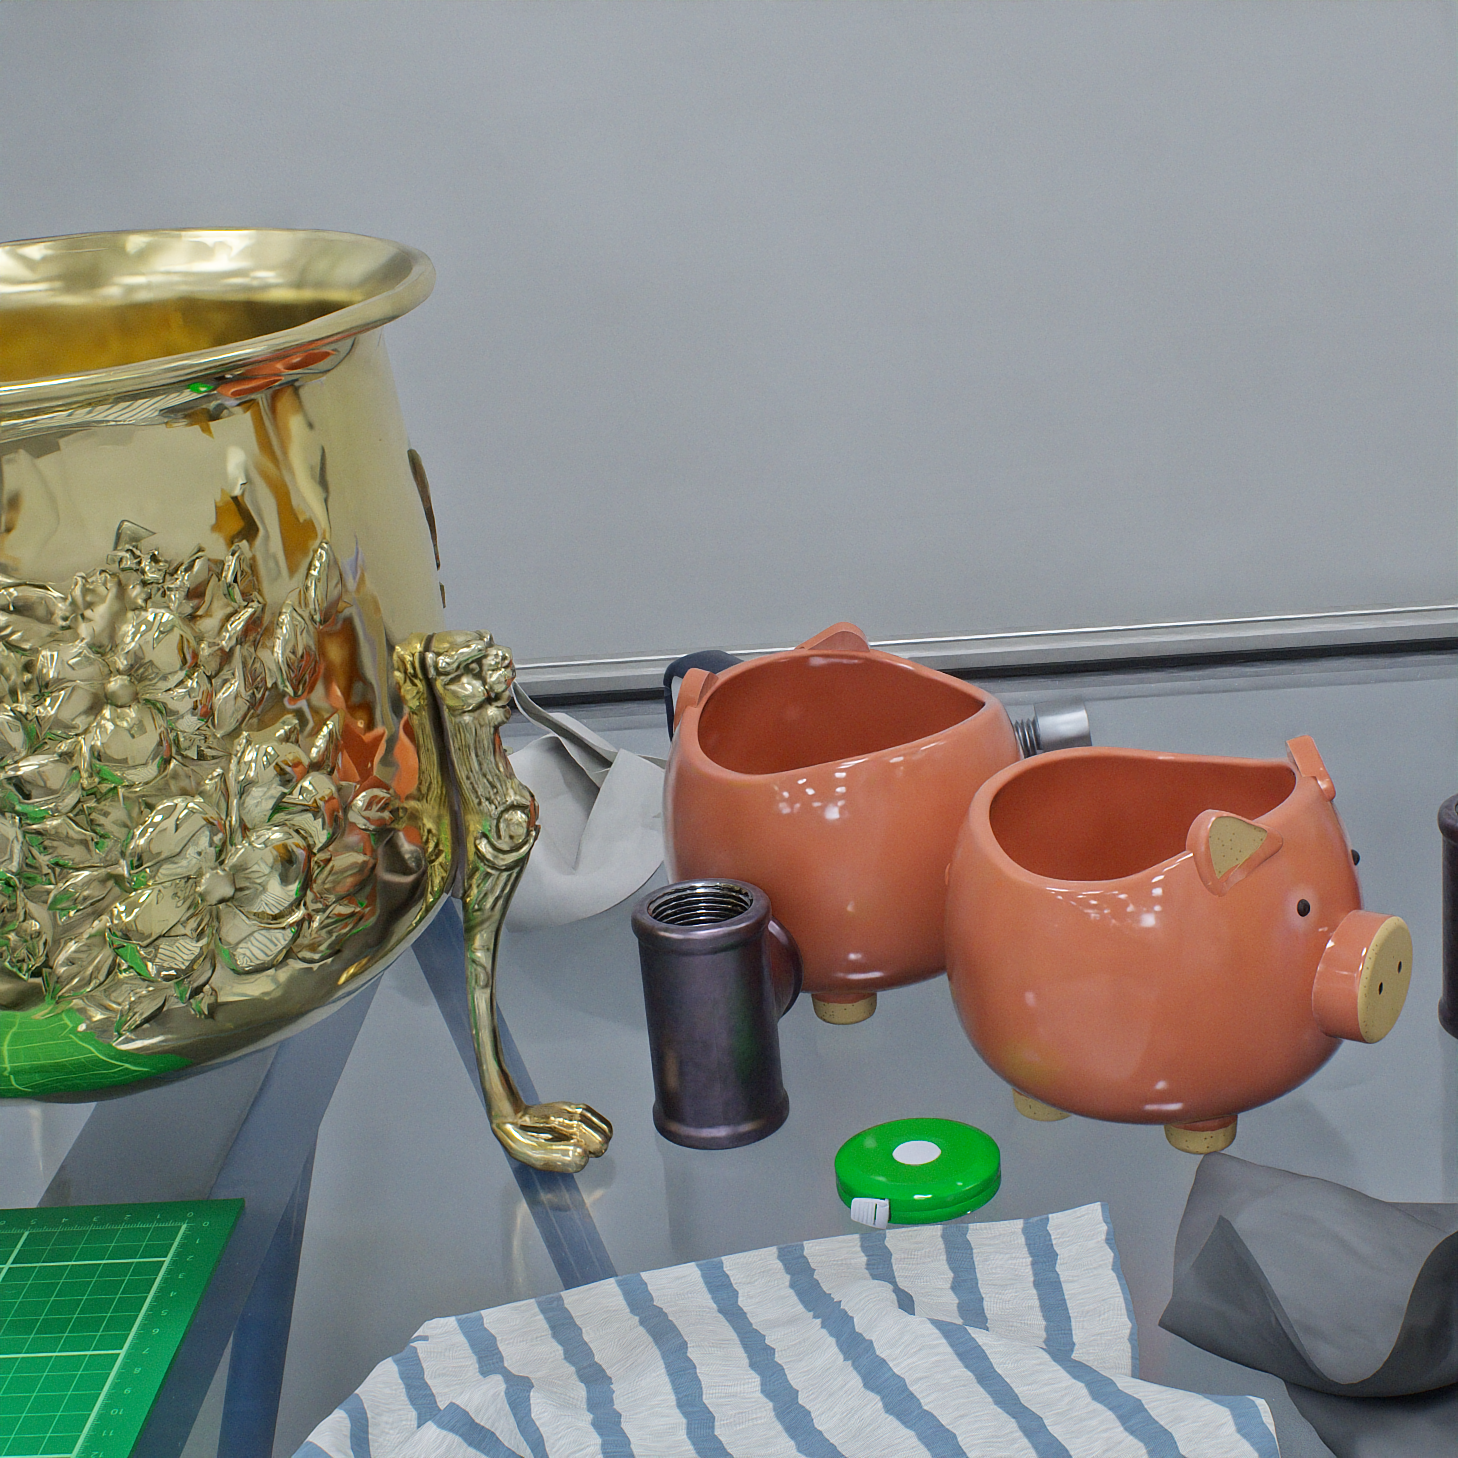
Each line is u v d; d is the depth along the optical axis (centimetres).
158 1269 82.5
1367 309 137.3
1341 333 137.8
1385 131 134.2
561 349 140.5
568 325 140.1
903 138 135.8
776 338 139.6
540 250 138.8
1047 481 141.3
